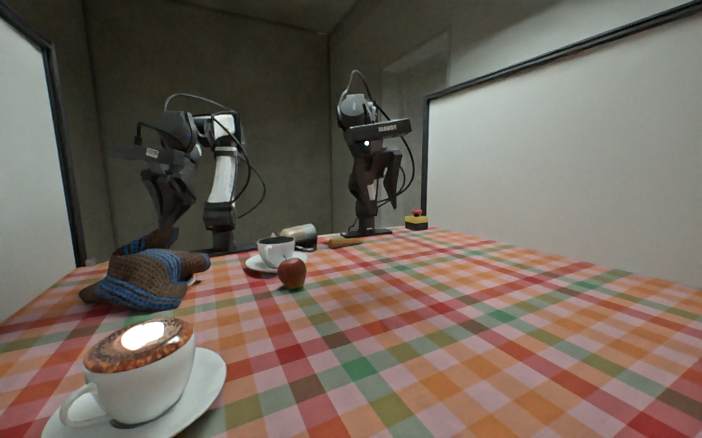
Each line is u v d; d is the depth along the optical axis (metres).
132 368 0.245
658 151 0.607
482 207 1.006
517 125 0.872
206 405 0.273
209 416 0.283
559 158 0.776
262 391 0.315
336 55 3.208
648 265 0.634
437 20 1.841
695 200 0.566
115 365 0.244
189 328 0.302
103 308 0.515
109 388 0.243
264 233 3.287
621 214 0.669
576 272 0.666
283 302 0.530
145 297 0.493
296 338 0.415
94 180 2.310
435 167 1.195
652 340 0.399
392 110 2.539
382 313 0.484
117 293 0.492
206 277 0.662
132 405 0.252
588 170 0.720
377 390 0.314
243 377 0.337
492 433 0.261
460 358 0.366
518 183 0.883
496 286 0.591
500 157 0.930
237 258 0.806
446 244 0.932
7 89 0.533
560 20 1.224
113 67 2.509
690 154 0.567
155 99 2.672
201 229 2.987
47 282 0.608
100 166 2.467
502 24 1.455
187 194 0.606
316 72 3.322
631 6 1.023
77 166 2.025
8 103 0.532
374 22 2.484
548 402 0.295
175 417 0.273
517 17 1.385
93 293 0.508
